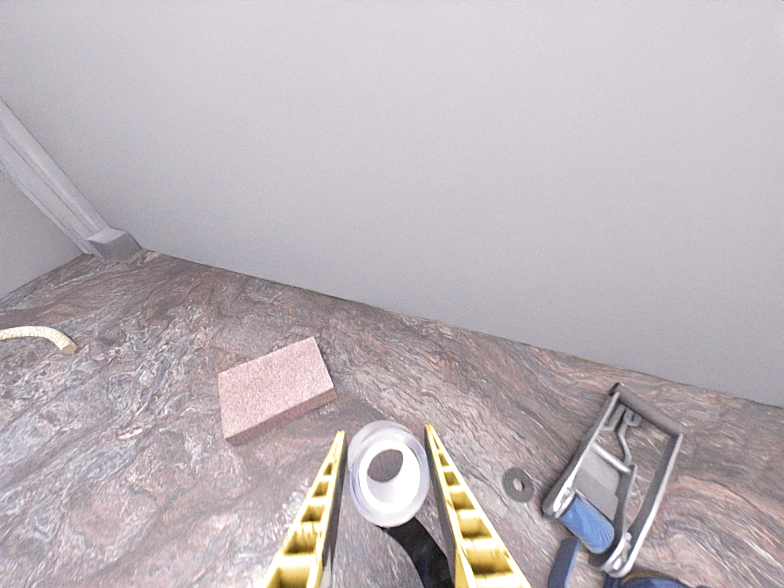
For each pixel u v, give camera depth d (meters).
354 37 0.180
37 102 0.303
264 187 0.289
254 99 0.228
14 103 0.315
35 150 0.348
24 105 0.312
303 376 0.273
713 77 0.145
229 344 0.327
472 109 0.187
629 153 0.178
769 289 0.209
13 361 0.307
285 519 0.214
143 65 0.236
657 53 0.146
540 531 0.212
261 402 0.254
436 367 0.310
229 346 0.325
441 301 0.327
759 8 0.127
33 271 0.397
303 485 0.230
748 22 0.131
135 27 0.217
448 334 0.343
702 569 0.198
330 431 0.260
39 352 0.315
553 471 0.240
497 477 0.236
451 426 0.265
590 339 0.297
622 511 0.203
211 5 0.191
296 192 0.281
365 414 0.272
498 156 0.202
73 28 0.233
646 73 0.152
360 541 0.206
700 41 0.139
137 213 0.391
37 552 0.199
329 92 0.207
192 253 0.421
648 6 0.136
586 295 0.261
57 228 0.410
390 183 0.243
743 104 0.149
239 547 0.203
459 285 0.301
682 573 0.197
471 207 0.235
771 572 0.198
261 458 0.244
